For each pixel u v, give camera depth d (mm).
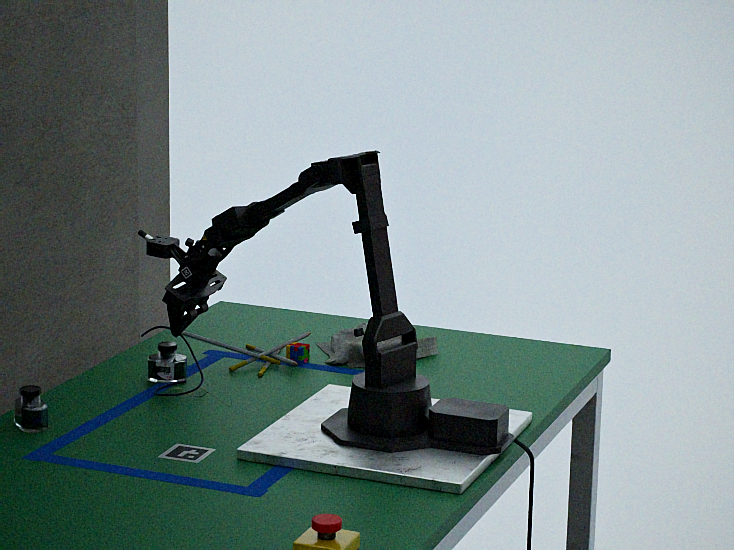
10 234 3405
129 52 3774
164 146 3971
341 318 3614
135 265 3898
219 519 2560
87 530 2511
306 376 3230
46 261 3541
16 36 3354
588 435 3435
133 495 2645
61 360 3637
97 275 3742
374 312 2849
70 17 3532
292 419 2939
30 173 3450
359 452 2790
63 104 3541
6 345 3432
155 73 3895
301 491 2674
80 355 3709
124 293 3864
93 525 2530
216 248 3103
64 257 3606
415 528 2542
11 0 3325
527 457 2992
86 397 3089
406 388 2841
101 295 3768
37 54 3430
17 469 2741
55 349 3610
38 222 3497
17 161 3402
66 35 3525
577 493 3470
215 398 3097
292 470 2760
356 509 2608
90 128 3652
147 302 3970
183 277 3111
